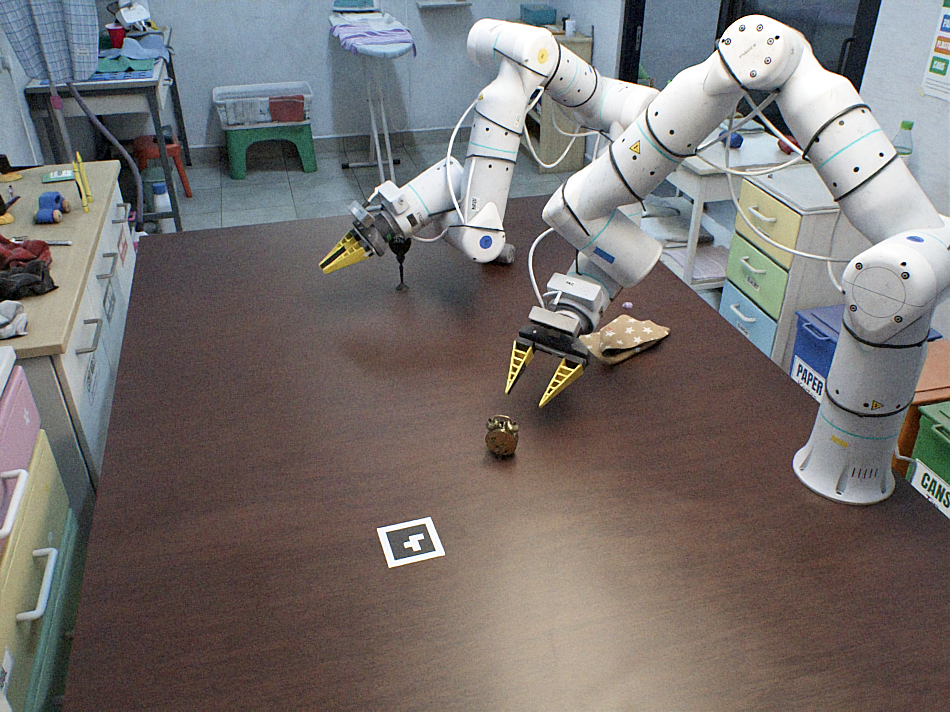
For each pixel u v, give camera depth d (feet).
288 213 14.875
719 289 12.274
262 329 5.926
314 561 3.987
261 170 16.886
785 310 8.516
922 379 7.222
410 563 3.976
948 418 6.758
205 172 16.782
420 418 4.994
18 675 4.305
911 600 3.778
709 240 10.975
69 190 7.772
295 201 15.386
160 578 3.894
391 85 17.548
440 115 18.159
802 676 3.430
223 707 3.307
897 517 4.250
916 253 3.696
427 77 17.657
